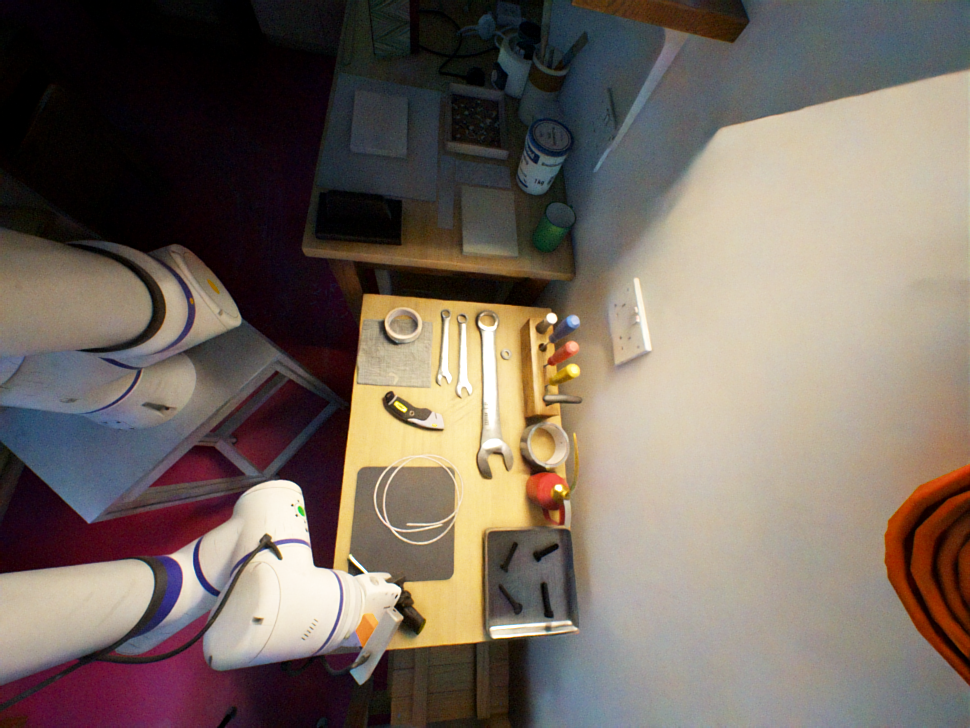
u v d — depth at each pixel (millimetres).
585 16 788
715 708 377
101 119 1276
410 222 738
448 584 622
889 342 250
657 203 511
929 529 195
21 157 1042
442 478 675
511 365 781
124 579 320
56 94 1131
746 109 373
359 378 712
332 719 1135
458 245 741
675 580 443
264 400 1304
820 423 291
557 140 719
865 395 262
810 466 297
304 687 1148
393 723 935
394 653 985
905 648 235
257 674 1138
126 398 546
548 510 693
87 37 1837
